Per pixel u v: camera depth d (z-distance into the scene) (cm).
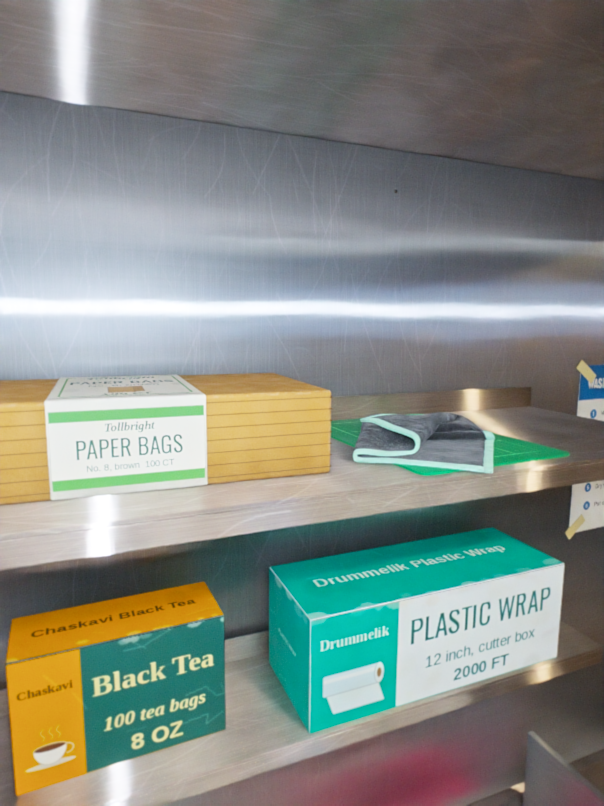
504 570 65.7
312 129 61.6
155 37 41.7
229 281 62.7
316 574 64.2
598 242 84.0
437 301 74.1
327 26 39.9
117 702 51.6
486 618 63.9
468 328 76.7
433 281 73.4
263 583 69.8
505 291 78.3
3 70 47.5
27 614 59.2
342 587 61.2
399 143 66.2
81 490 38.3
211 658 55.0
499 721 90.4
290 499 38.9
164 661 53.0
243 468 42.4
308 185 64.7
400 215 70.1
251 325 64.4
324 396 44.0
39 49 43.7
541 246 79.7
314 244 66.1
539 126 60.1
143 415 39.0
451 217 73.1
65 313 56.5
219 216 61.2
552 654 69.2
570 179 80.1
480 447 52.7
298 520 39.4
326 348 68.6
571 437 60.0
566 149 68.0
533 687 92.4
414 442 52.7
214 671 55.4
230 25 39.9
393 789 83.4
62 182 54.8
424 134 62.9
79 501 37.8
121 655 51.1
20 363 55.6
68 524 33.6
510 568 66.2
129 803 49.1
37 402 36.7
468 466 45.9
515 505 84.9
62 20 39.4
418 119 58.2
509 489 46.9
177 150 58.5
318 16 38.6
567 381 85.6
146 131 57.1
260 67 46.5
